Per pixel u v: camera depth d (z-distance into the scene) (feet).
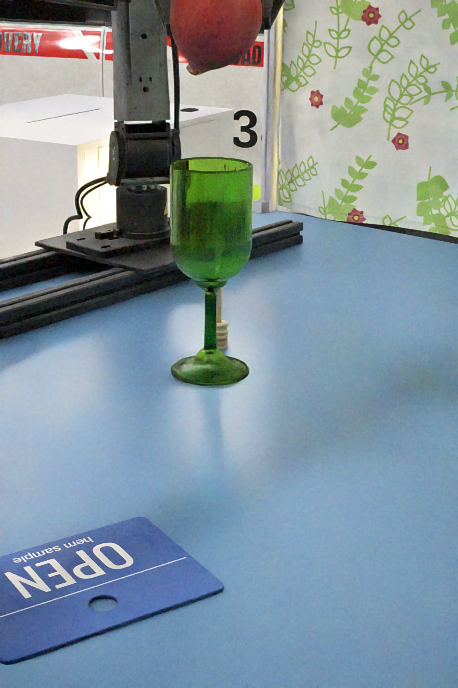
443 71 4.969
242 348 3.675
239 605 2.236
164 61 4.233
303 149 5.473
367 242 5.033
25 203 8.248
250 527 2.538
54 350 3.632
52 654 2.074
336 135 5.318
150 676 2.015
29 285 4.324
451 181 5.090
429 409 3.207
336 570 2.367
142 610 2.197
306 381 3.401
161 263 4.209
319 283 4.404
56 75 12.734
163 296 4.212
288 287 4.346
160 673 2.024
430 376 3.456
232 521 2.564
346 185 5.365
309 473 2.804
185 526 2.538
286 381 3.399
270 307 4.100
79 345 3.681
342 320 3.967
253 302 4.155
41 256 4.355
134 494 2.684
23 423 3.074
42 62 12.706
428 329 3.885
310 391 3.325
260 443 2.970
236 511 2.609
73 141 8.019
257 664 2.053
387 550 2.449
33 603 2.215
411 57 5.068
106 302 4.074
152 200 4.391
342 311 4.066
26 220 8.291
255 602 2.247
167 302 4.141
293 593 2.281
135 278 4.169
